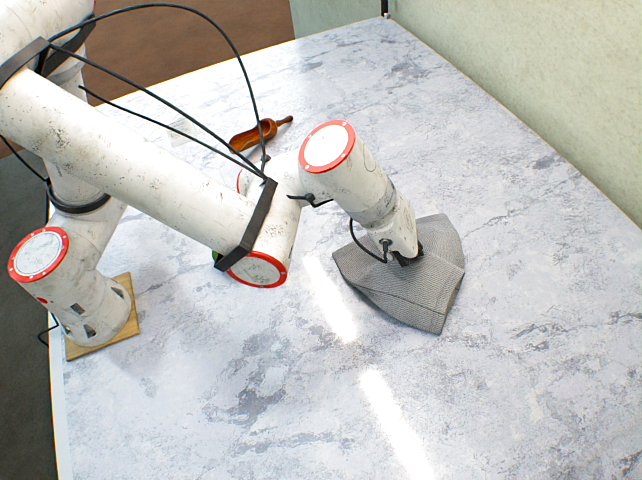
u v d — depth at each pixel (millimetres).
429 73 1259
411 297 740
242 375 740
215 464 649
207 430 684
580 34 848
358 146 518
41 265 656
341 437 658
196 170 489
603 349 688
